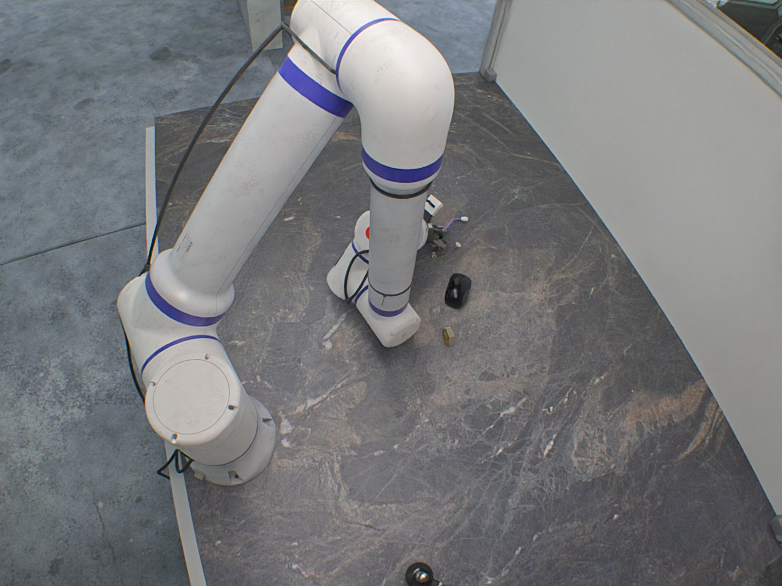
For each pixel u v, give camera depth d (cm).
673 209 109.2
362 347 106.5
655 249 118.6
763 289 87.8
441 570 81.5
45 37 319.8
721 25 77.3
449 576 81.0
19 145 245.2
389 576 80.2
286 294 112.3
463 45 344.8
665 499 91.5
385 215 67.1
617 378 107.8
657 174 111.5
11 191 224.3
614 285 123.7
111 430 163.5
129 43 314.9
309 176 135.0
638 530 87.5
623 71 112.4
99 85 282.5
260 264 116.4
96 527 142.7
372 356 105.5
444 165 143.2
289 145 60.5
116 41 316.4
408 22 358.3
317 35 54.0
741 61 79.0
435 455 94.3
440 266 121.4
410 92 47.9
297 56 55.9
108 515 145.9
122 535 142.9
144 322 73.9
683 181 103.8
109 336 185.1
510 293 118.8
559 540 85.9
